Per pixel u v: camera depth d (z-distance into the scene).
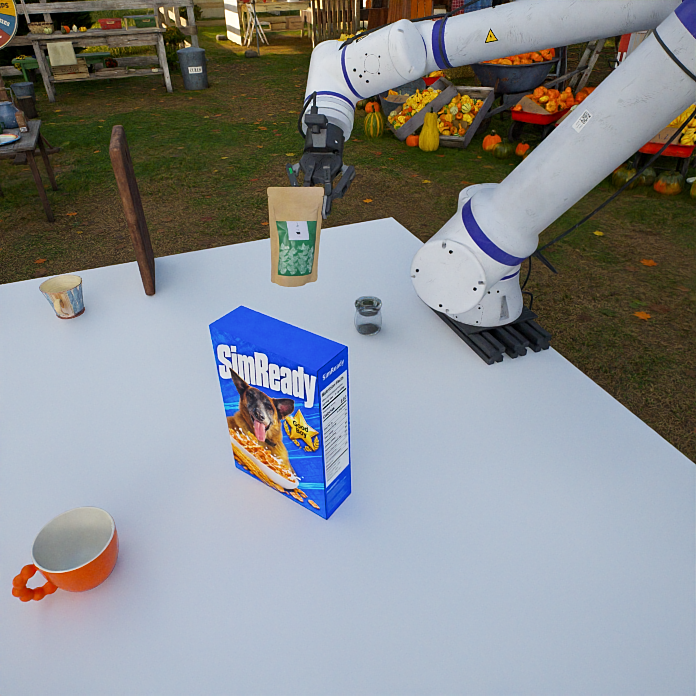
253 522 0.934
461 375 1.248
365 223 1.969
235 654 0.757
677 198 4.285
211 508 0.960
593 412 1.138
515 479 0.998
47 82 7.724
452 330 1.397
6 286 1.641
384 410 1.157
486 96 5.717
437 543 0.893
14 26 5.086
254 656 0.755
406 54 0.971
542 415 1.134
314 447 0.851
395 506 0.955
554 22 0.945
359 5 11.301
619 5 0.890
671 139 0.868
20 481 1.020
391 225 1.950
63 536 0.862
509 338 1.291
